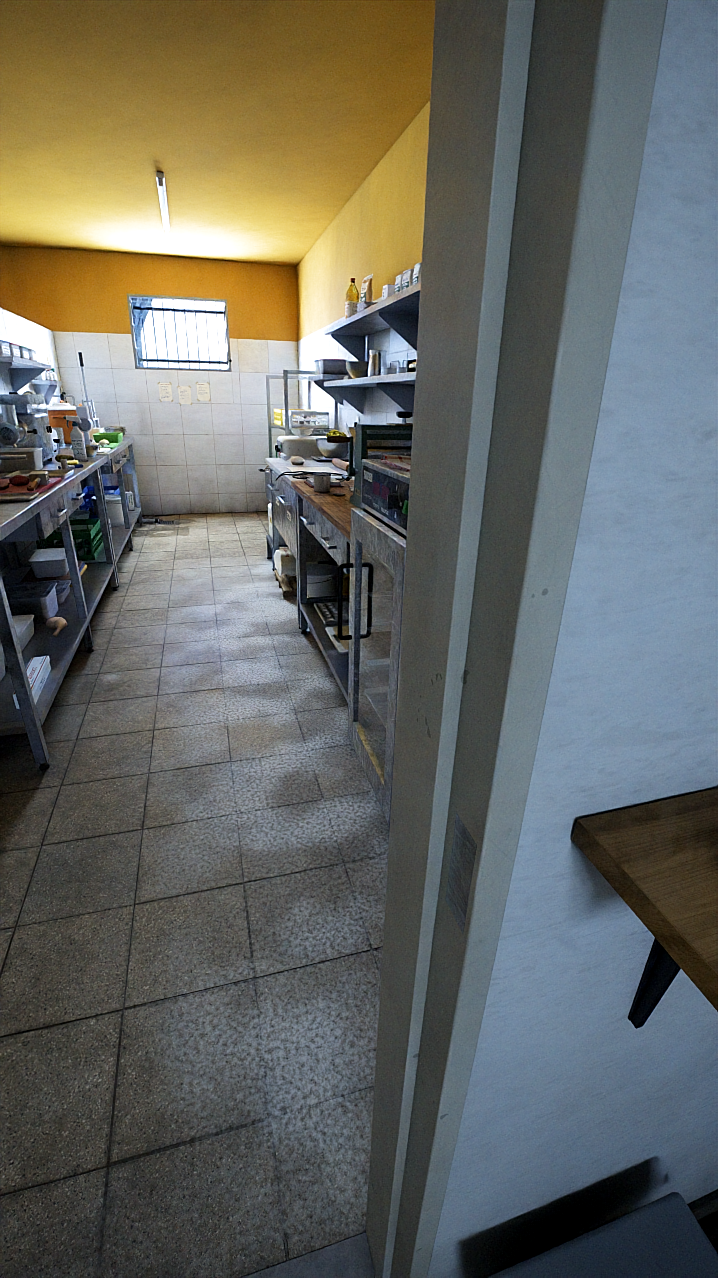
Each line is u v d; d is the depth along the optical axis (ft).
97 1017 3.930
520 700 0.908
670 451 0.807
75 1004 4.009
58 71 7.286
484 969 1.215
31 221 13.917
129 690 8.381
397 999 1.762
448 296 0.957
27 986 4.115
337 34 6.494
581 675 0.942
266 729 7.503
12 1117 3.330
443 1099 1.426
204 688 8.505
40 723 6.422
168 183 11.387
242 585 13.187
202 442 20.088
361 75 7.361
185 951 4.447
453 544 0.949
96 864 5.249
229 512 21.389
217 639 10.239
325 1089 3.558
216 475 20.703
